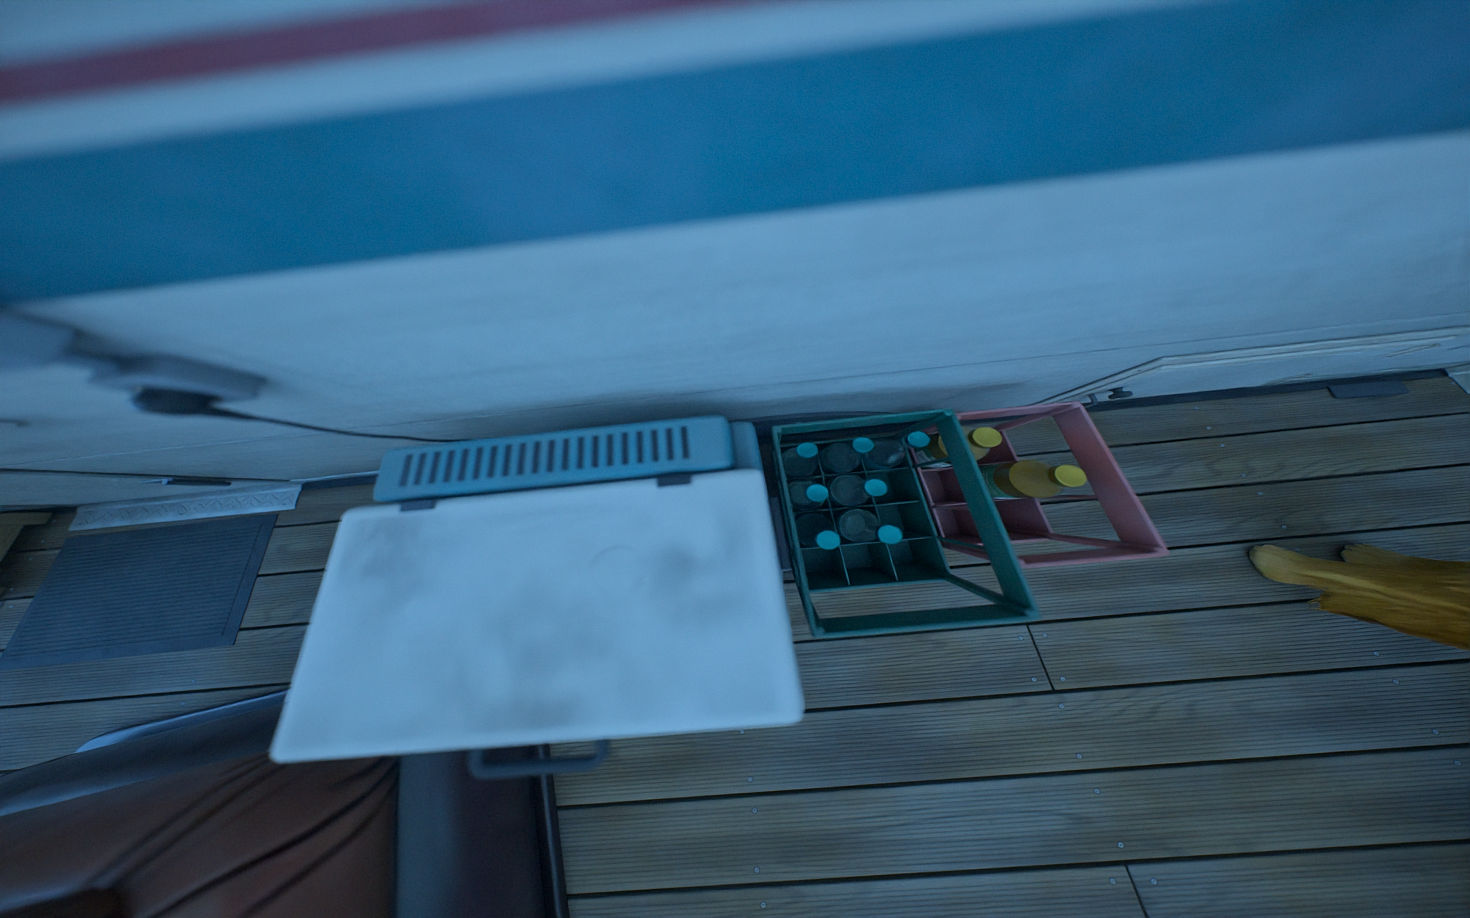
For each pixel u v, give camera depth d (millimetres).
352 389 350
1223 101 147
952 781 567
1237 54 130
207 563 781
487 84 119
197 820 309
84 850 295
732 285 241
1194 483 713
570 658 301
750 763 589
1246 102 148
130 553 802
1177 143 164
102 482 640
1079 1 112
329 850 347
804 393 509
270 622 728
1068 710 588
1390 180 201
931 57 122
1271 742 556
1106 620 633
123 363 252
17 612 771
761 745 597
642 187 161
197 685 691
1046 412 532
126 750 536
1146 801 540
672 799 583
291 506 824
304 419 422
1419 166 193
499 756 526
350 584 338
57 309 203
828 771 578
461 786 472
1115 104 144
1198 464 726
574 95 124
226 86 113
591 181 156
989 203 190
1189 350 479
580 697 290
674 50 114
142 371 251
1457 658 581
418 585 333
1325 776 537
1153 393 696
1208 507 693
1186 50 127
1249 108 151
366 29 103
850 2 107
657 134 139
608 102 127
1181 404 778
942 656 629
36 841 318
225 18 98
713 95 128
